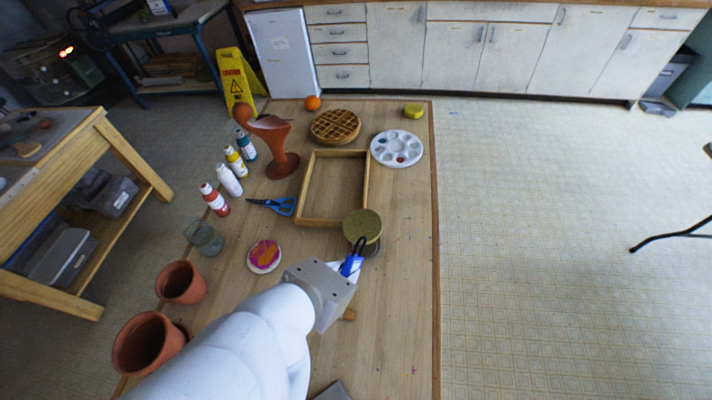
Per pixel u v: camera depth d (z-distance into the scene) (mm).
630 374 1103
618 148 1964
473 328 1309
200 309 638
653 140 1987
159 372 149
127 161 1642
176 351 537
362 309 615
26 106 2871
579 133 2099
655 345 1158
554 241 1551
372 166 887
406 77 2362
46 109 1480
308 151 956
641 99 2321
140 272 1641
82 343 1379
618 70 1987
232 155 830
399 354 549
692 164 1805
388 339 570
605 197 1703
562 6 1732
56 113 1429
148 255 1717
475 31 1968
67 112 1420
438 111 2396
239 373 170
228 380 158
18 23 2717
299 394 252
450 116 2342
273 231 765
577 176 1833
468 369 1198
